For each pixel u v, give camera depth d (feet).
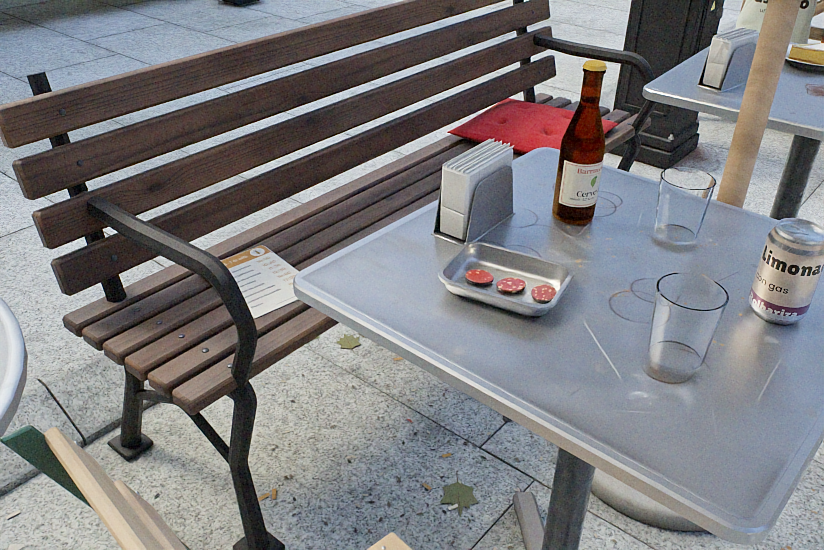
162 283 4.851
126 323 4.470
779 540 5.030
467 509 5.197
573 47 7.229
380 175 6.263
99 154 4.355
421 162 6.560
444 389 6.229
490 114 7.006
